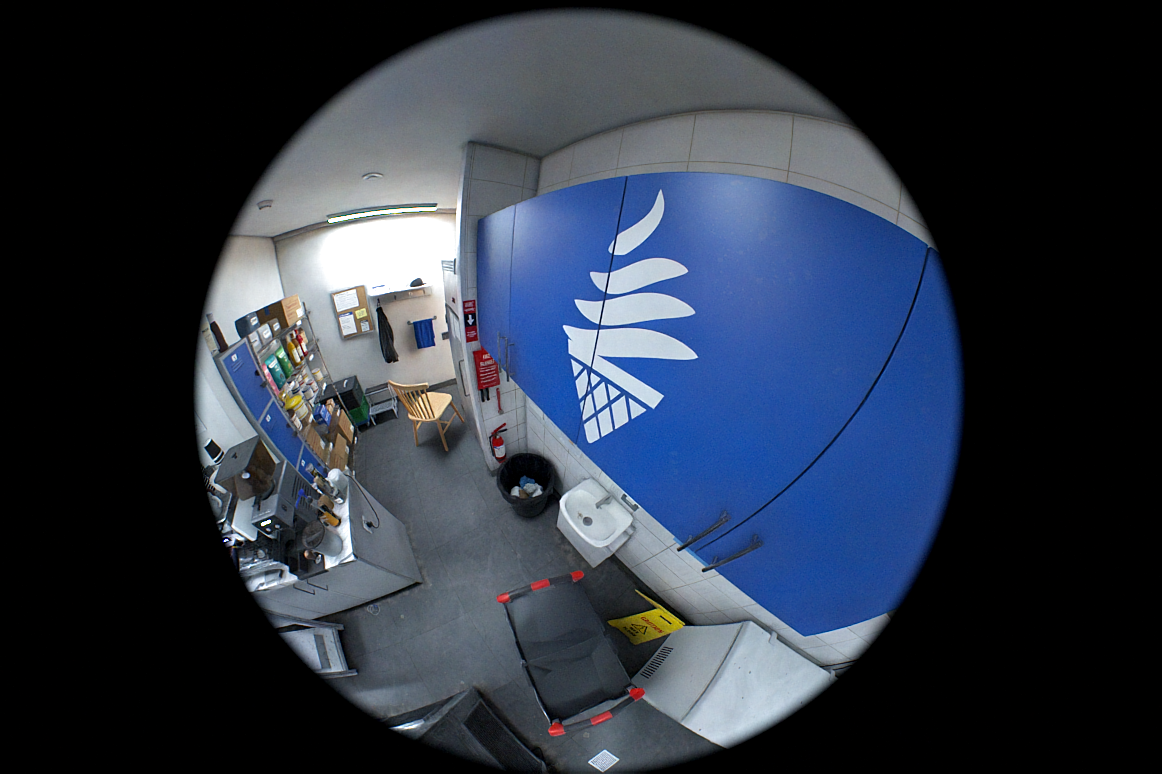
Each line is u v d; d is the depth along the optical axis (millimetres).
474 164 613
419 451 2006
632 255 333
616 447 528
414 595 895
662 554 996
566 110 364
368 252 1407
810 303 158
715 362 288
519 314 714
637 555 1195
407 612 766
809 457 196
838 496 156
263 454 276
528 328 691
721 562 309
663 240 281
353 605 537
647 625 812
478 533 1482
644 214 283
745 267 208
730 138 251
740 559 307
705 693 258
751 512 282
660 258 297
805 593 176
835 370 153
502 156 657
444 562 1195
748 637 424
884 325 86
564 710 267
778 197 132
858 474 132
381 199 932
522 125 452
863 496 122
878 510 97
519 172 765
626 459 511
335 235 1019
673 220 254
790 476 222
